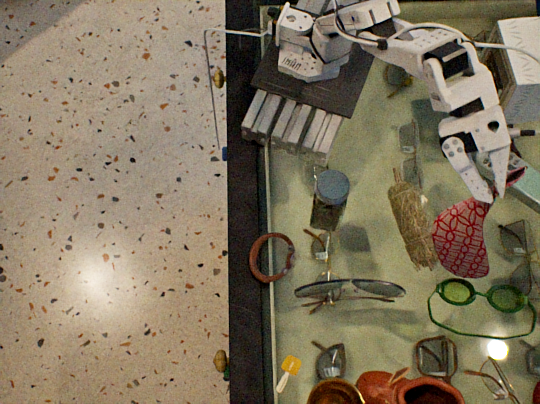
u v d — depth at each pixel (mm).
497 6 1249
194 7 2241
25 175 1998
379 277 1076
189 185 1982
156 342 1799
